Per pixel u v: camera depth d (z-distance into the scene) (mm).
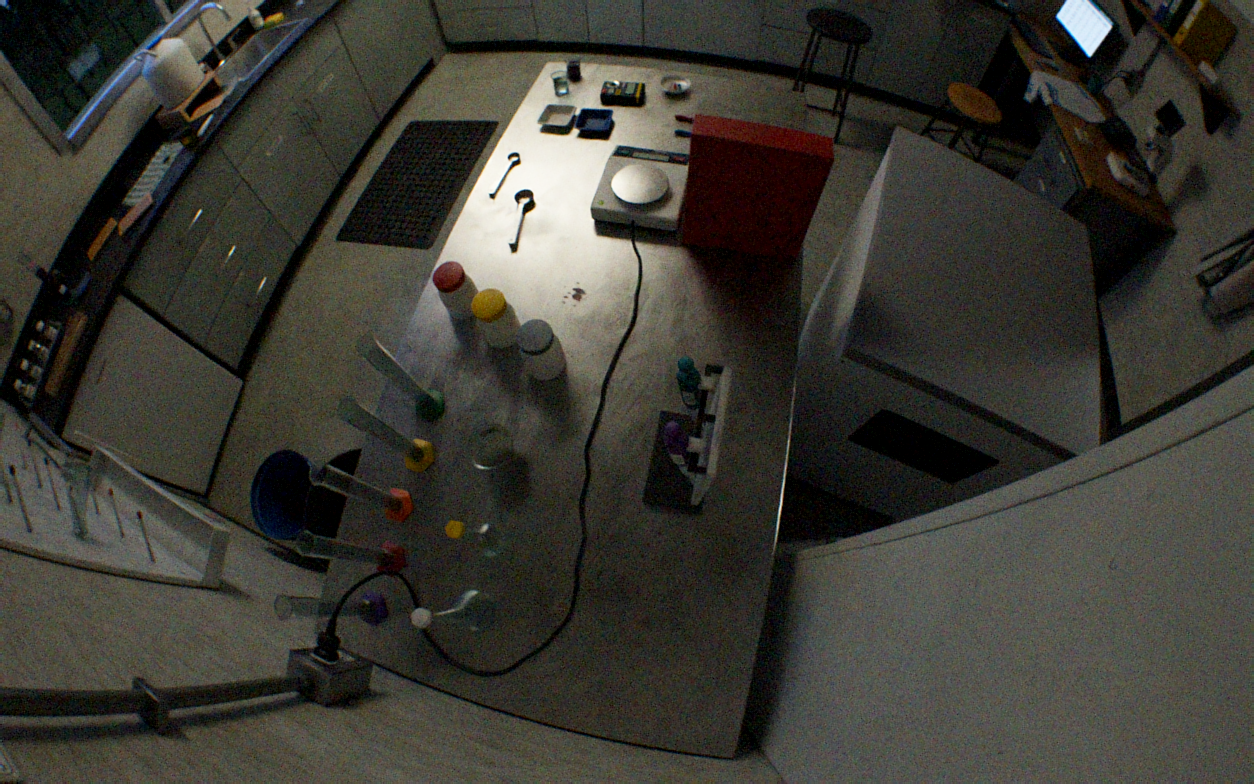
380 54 2141
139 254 1127
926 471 1142
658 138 1140
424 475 828
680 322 940
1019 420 784
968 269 914
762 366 905
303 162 1884
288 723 366
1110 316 1796
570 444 851
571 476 830
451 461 838
